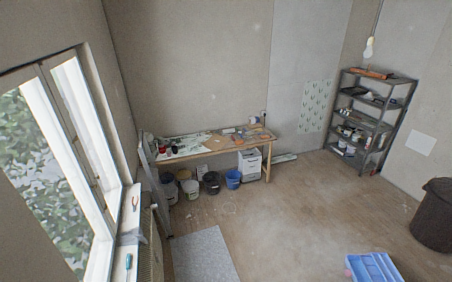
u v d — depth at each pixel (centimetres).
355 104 378.9
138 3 221.6
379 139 346.8
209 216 279.2
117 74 226.6
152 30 236.6
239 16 257.1
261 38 277.6
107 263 131.0
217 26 254.9
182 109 290.4
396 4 289.6
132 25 228.9
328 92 353.1
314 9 280.5
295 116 355.8
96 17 179.8
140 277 147.3
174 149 257.1
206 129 316.3
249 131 306.7
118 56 238.4
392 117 320.8
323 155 394.4
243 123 331.3
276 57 296.0
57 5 105.2
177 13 236.2
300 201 298.2
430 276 209.9
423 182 283.7
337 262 223.7
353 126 372.1
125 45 235.5
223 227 264.1
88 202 122.2
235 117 321.8
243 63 286.1
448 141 250.6
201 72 274.7
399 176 312.9
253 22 265.2
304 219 271.8
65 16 112.8
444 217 212.8
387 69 315.7
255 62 290.5
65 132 105.2
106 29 211.7
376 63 330.0
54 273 66.7
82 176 117.0
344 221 267.8
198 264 225.1
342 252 233.0
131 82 255.0
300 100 343.4
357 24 310.7
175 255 234.2
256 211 284.6
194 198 304.1
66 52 123.6
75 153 111.9
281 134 365.0
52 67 103.9
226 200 302.9
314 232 255.2
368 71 320.2
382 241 243.2
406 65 290.7
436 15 251.4
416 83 283.1
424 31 265.1
